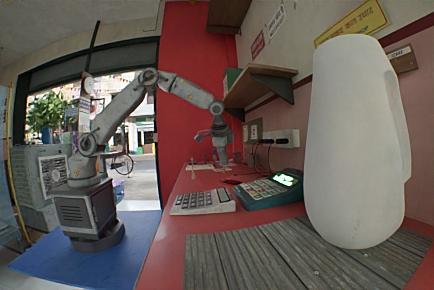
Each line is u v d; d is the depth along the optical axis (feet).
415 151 0.533
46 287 1.298
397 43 0.517
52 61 4.356
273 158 2.894
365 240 0.419
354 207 0.455
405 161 0.427
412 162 0.555
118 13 4.300
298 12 1.558
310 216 0.721
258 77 2.009
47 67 4.531
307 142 0.796
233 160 4.239
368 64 0.425
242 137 4.672
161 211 2.265
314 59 0.727
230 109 4.384
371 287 0.261
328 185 0.576
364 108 0.443
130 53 5.309
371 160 0.415
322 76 0.641
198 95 1.519
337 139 0.546
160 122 4.484
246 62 3.942
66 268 0.724
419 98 0.466
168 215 1.205
